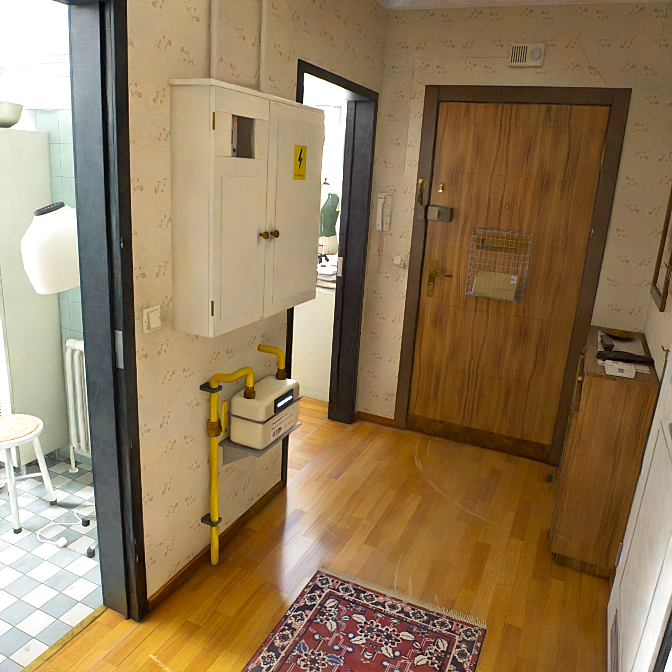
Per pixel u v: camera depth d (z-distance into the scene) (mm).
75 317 2794
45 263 1931
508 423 3408
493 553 2514
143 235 1727
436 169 3251
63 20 2429
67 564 2258
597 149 2891
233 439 2292
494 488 3057
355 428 3675
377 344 3650
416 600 2199
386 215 3401
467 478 3144
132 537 1902
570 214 3015
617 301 3013
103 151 1567
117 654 1856
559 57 2864
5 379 2626
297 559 2395
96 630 1947
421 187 3291
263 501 2737
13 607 2013
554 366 3227
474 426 3507
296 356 4076
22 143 2485
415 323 3500
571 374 3184
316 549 2468
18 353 2650
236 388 2369
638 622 1571
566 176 2976
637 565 1761
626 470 2244
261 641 1957
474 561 2453
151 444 1925
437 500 2909
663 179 2798
